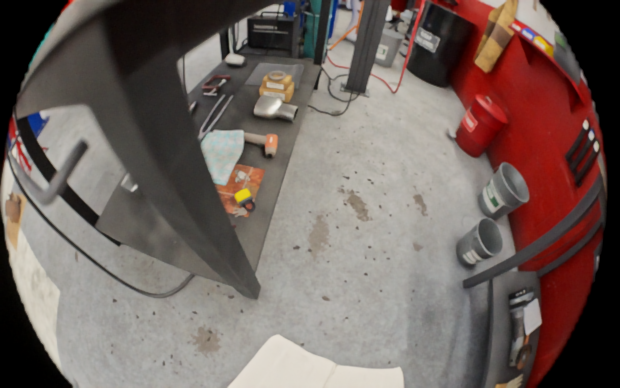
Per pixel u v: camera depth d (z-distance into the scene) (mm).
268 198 750
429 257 905
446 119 1575
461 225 1014
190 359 593
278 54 1572
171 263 588
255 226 689
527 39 568
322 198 1034
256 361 627
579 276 319
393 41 1709
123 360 507
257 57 1367
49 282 547
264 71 1234
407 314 760
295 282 813
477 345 652
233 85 1132
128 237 608
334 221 974
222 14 161
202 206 221
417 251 920
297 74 1206
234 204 702
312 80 1216
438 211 1052
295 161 1144
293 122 979
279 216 964
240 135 835
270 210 725
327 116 1381
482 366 581
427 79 1906
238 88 1116
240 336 677
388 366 639
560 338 248
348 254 894
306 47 1520
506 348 477
